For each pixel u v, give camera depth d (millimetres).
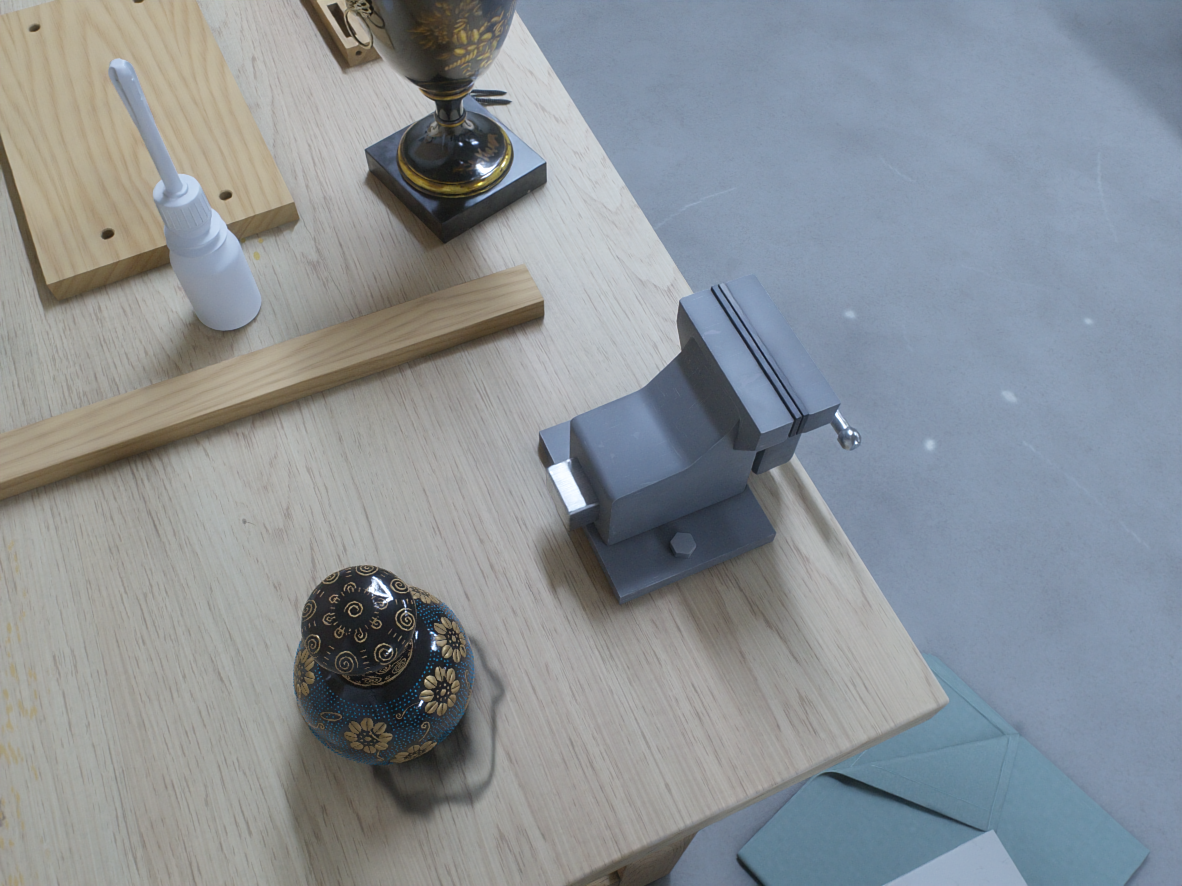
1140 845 1395
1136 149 2119
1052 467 1720
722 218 1996
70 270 725
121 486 658
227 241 675
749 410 545
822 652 610
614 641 611
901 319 1876
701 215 1999
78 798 559
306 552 637
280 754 573
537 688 596
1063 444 1744
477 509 655
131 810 556
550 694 594
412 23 614
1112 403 1790
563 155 820
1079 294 1916
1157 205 2038
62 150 786
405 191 769
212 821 554
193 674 596
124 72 548
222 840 549
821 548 646
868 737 585
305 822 555
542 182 800
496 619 617
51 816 554
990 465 1720
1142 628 1575
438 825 555
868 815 1408
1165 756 1475
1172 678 1535
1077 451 1738
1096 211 2026
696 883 1374
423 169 762
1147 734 1491
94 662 598
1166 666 1544
